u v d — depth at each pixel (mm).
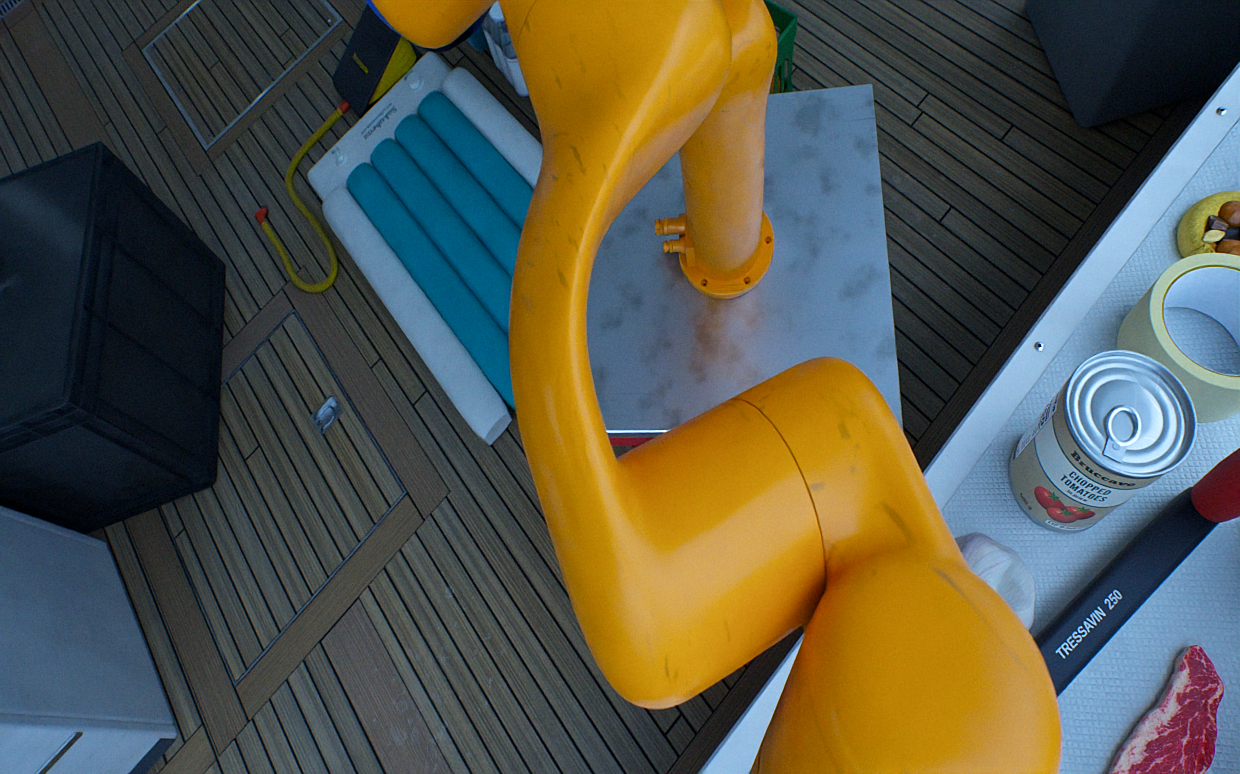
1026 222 1539
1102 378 456
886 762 178
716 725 1314
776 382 253
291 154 2101
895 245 1585
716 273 818
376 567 1570
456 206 1791
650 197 905
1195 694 469
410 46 2096
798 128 896
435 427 1666
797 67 1822
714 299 834
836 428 232
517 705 1401
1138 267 587
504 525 1542
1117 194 1519
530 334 219
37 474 1531
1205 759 457
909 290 1540
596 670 1394
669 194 901
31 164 2327
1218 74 1505
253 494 1705
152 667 1589
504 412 1567
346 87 2092
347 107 2102
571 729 1364
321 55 2233
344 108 2098
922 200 1611
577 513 211
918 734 178
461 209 1779
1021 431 559
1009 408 569
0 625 1306
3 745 1203
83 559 1623
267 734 1486
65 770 1338
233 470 1742
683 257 851
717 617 211
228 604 1614
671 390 804
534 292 220
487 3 306
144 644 1617
